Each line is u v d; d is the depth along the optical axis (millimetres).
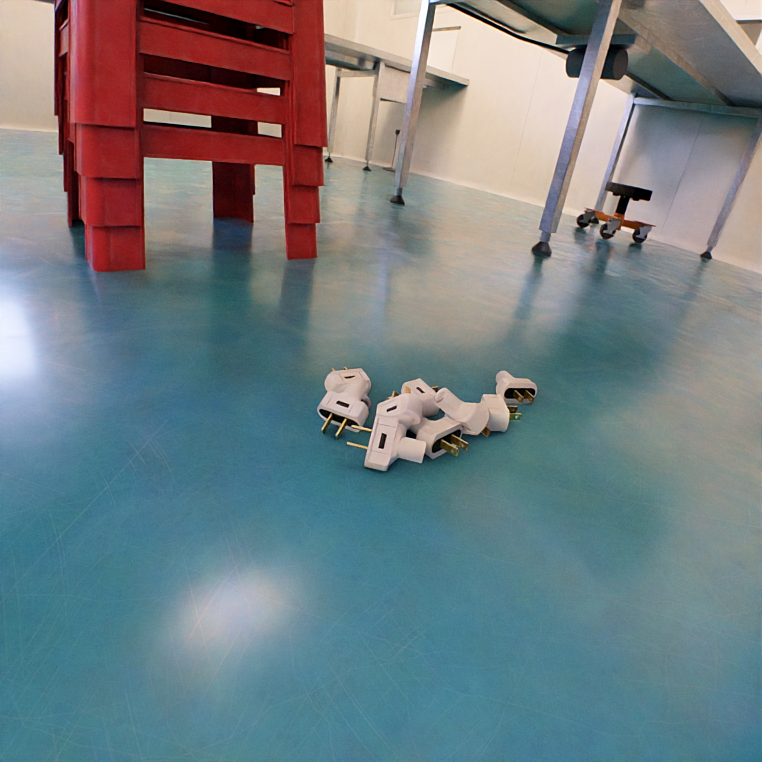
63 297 493
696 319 898
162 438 311
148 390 359
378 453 310
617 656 217
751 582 273
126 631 190
